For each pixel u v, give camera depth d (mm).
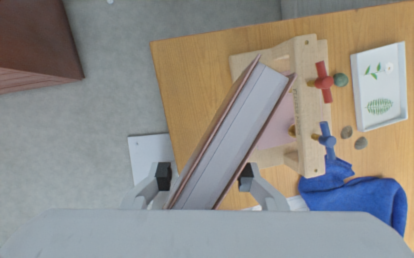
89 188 1190
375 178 512
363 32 447
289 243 90
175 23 1092
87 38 1049
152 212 105
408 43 467
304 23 426
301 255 86
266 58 408
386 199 480
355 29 444
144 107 1149
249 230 95
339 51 448
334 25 436
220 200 132
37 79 788
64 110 1096
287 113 430
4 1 606
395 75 473
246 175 136
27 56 655
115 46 1073
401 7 449
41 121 1090
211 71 418
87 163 1163
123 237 94
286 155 441
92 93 1099
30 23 705
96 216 103
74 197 1188
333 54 447
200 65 413
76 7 1017
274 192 122
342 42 445
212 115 435
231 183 131
